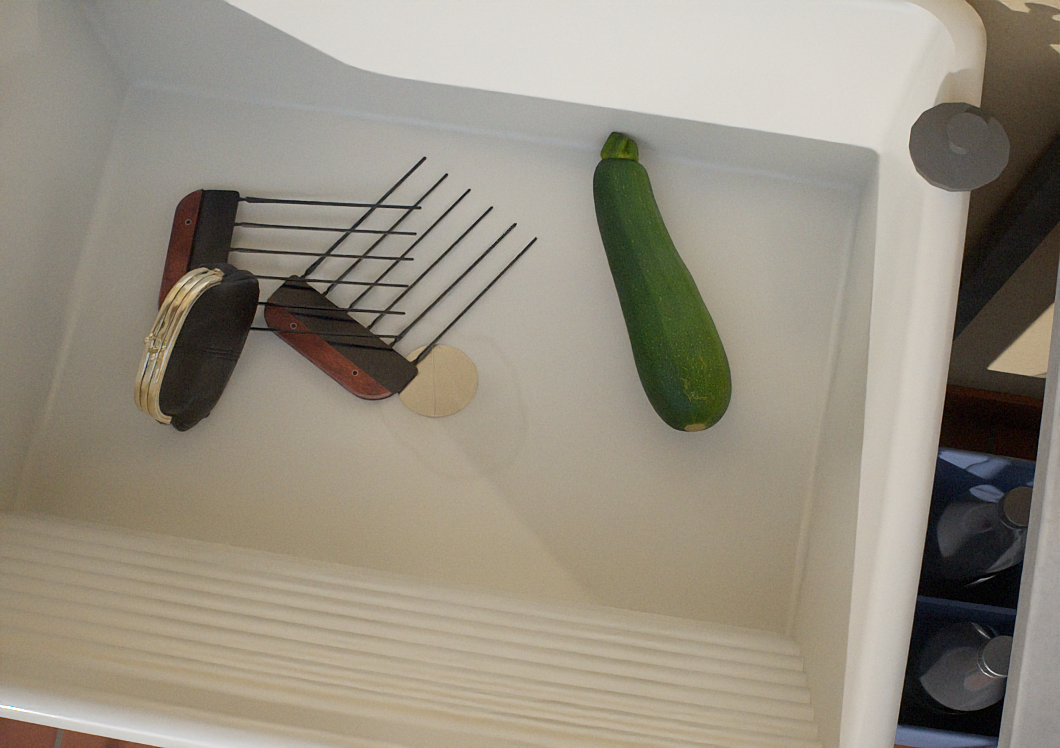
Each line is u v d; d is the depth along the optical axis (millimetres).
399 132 1076
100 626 822
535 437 1028
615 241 1023
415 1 910
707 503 1018
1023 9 852
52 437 1028
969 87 820
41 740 1584
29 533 951
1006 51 901
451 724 782
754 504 1018
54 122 960
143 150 1074
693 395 981
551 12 898
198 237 1052
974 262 1151
